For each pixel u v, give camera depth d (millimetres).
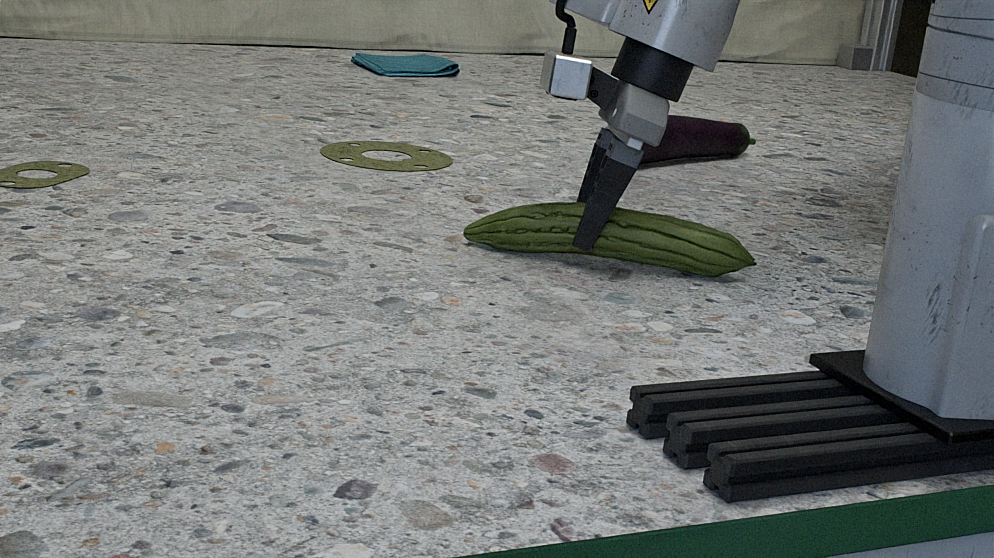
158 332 709
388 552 507
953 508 614
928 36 622
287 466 570
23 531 497
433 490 561
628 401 677
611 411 662
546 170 1182
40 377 637
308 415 623
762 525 569
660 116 851
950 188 609
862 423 638
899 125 1611
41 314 718
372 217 974
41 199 938
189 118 1255
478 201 1050
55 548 488
